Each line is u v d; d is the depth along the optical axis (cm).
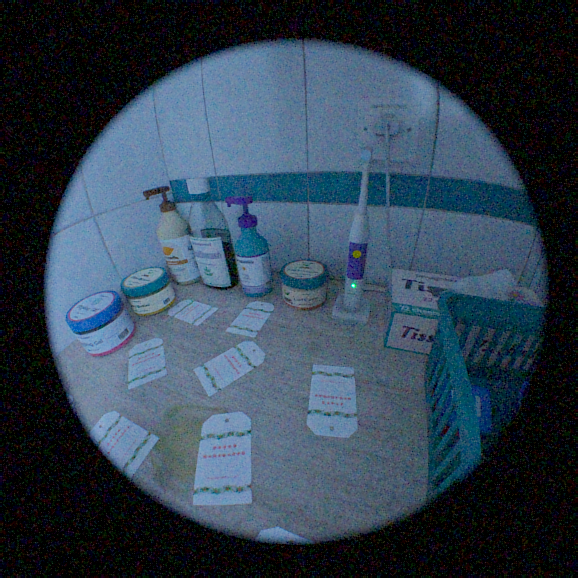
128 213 40.9
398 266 41.4
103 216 36.3
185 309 40.0
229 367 28.6
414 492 15.8
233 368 28.4
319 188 39.0
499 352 24.5
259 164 40.3
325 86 30.1
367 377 26.5
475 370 24.1
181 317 38.0
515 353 21.3
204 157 43.0
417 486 16.2
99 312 28.3
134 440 20.1
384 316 35.7
